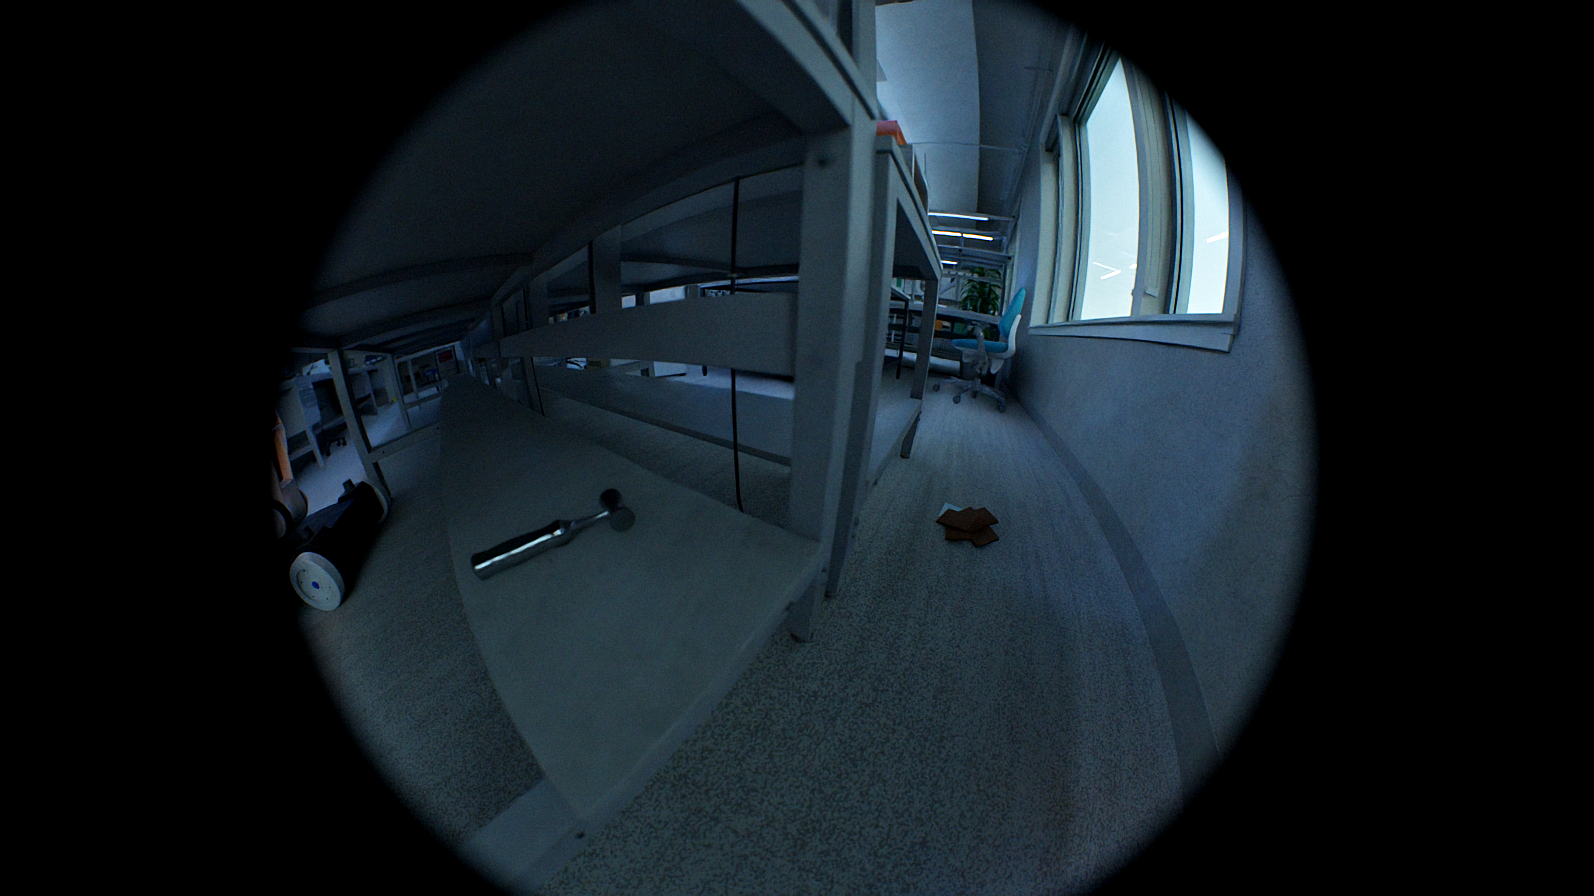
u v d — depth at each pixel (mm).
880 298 351
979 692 406
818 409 312
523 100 81
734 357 354
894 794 270
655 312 391
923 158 3238
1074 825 138
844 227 222
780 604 299
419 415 1879
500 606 225
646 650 229
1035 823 170
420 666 256
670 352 406
